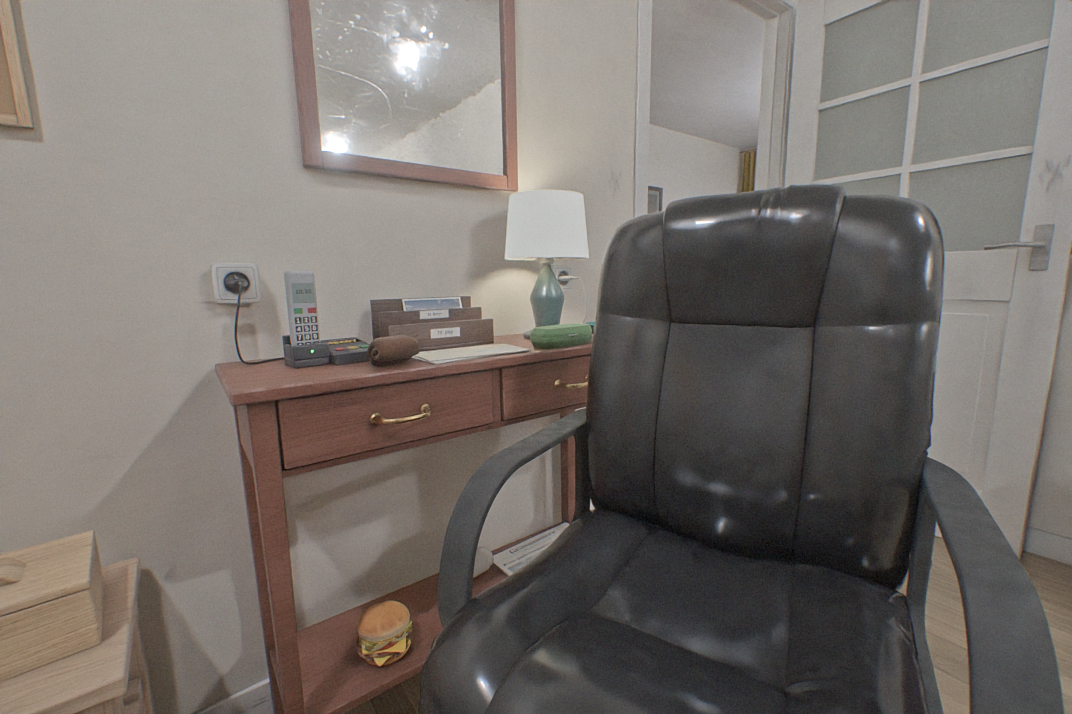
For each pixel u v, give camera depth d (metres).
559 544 0.759
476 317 1.150
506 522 1.402
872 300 0.654
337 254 1.029
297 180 0.965
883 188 1.761
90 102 0.773
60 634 0.629
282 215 0.957
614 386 0.831
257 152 0.918
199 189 0.872
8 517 0.774
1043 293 1.443
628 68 1.474
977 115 1.533
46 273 0.766
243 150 0.905
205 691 0.978
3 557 0.698
